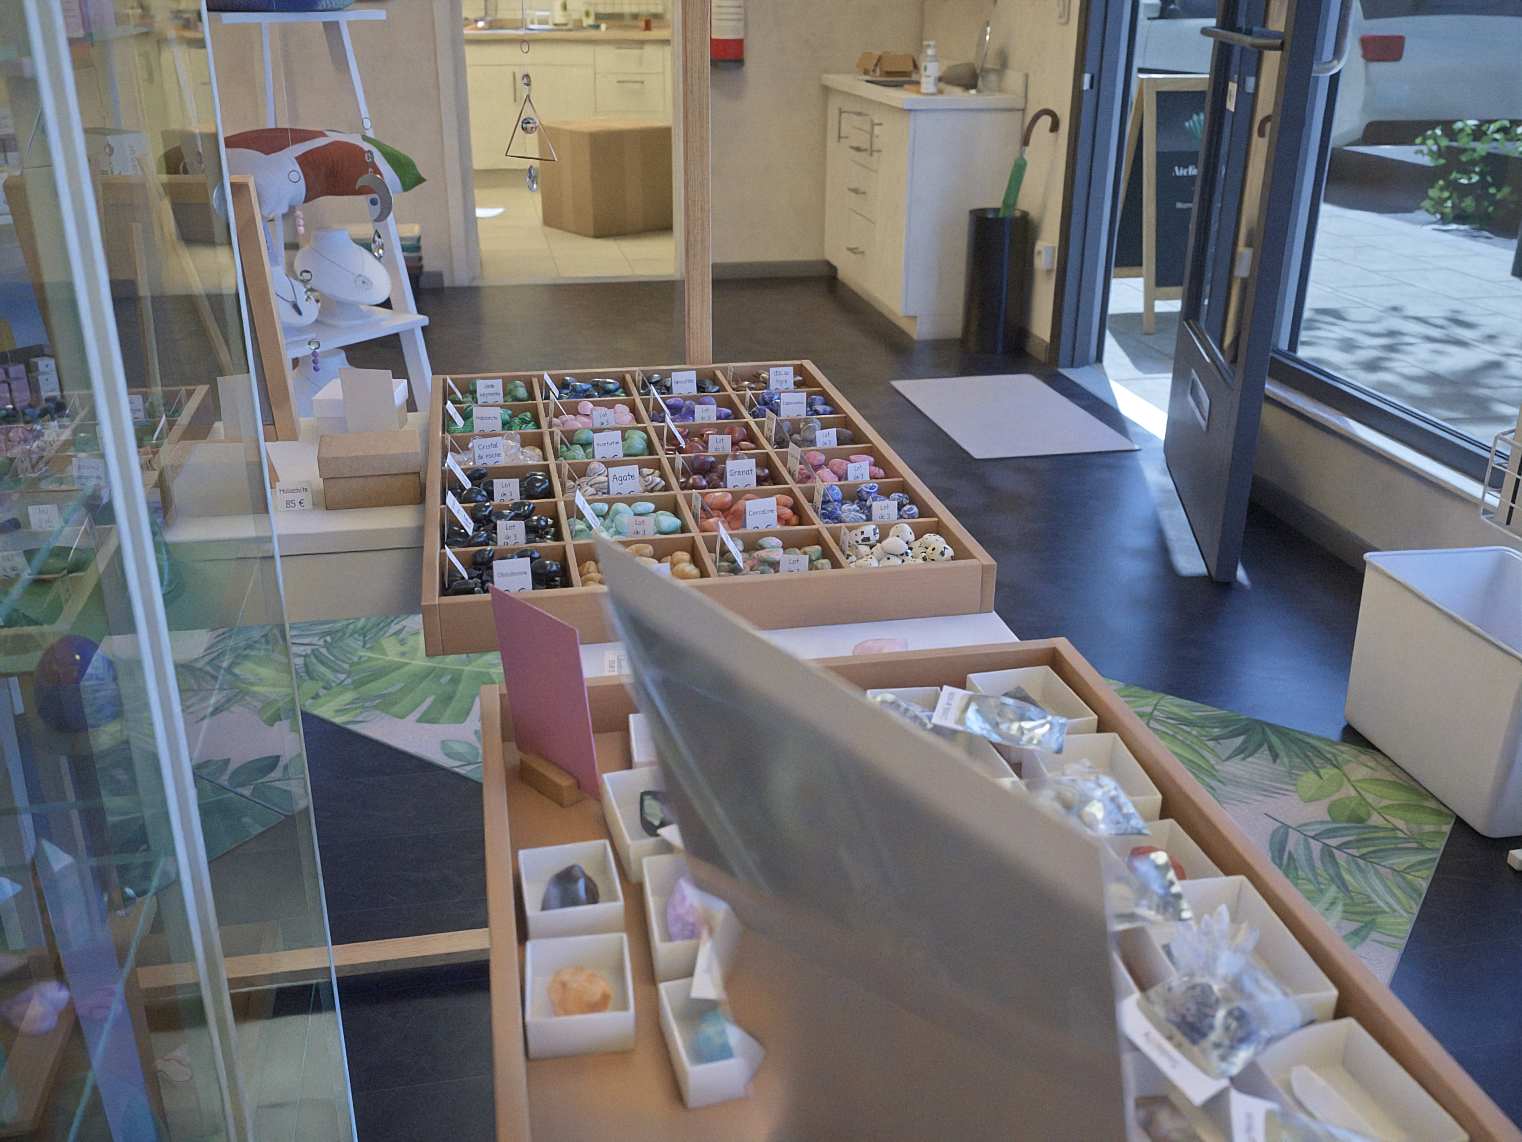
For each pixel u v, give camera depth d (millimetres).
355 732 2508
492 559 1098
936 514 1190
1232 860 741
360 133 3137
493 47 8418
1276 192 2818
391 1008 1845
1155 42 10938
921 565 1084
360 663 2751
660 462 1329
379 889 2082
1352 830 2247
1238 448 3025
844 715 353
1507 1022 1842
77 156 630
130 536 699
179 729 745
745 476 1259
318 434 1510
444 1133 1648
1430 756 2335
